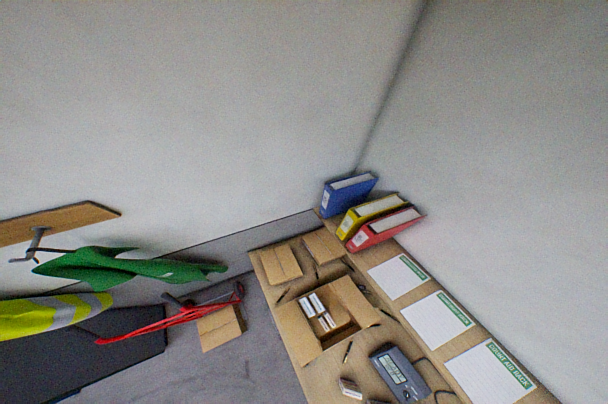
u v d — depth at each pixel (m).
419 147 0.514
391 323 1.018
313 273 1.199
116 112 0.328
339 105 0.497
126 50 0.268
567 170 0.302
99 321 1.190
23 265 0.586
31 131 0.308
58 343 0.960
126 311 1.394
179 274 0.834
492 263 0.488
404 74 0.457
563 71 0.263
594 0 0.222
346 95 0.478
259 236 1.152
